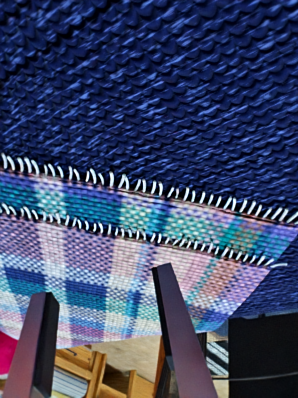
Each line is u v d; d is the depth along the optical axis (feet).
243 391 4.393
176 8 0.837
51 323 0.380
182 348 0.315
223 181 1.229
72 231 1.501
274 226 1.328
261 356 4.528
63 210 1.435
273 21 0.830
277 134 1.058
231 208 1.302
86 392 8.370
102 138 1.159
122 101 1.045
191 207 1.311
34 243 1.621
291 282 1.642
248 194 1.259
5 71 1.023
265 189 1.230
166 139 1.127
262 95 0.972
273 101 0.981
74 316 2.195
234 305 1.770
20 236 1.588
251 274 1.542
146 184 1.291
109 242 1.525
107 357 9.273
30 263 1.774
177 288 0.368
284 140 1.070
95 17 0.877
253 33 0.856
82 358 8.190
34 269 1.815
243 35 0.862
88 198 1.351
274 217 1.303
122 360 9.290
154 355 8.684
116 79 0.995
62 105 1.084
